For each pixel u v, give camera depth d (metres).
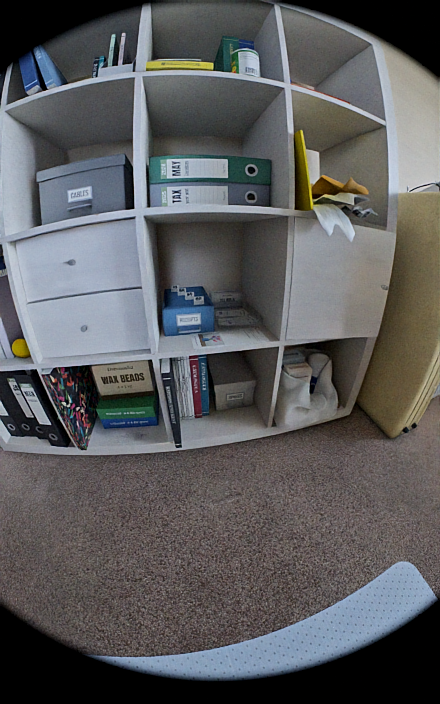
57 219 0.479
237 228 0.872
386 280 0.556
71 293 0.500
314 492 0.571
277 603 0.294
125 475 0.641
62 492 0.543
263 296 0.717
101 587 0.309
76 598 0.264
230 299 0.880
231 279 0.962
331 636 0.188
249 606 0.295
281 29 0.235
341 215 0.462
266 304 0.700
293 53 0.389
